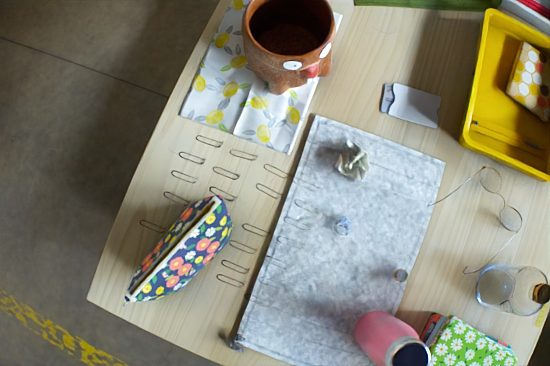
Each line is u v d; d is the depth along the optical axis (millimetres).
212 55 781
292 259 733
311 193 747
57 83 1613
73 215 1546
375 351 562
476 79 731
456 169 756
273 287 727
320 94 772
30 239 1534
